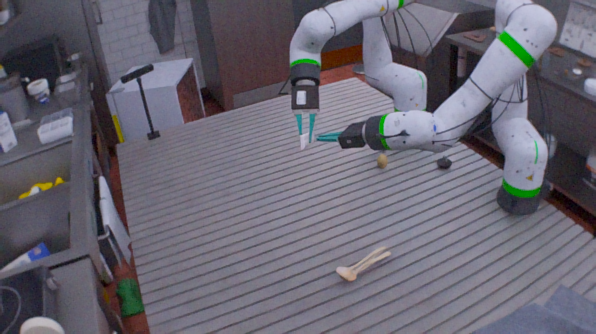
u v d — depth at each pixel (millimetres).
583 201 2210
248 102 3874
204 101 4352
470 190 1463
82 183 1563
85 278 1129
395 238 1303
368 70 1864
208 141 1934
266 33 3624
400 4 1494
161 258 1327
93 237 1381
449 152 1671
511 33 1056
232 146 1872
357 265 1188
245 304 1142
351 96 2190
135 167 1807
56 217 1585
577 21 2270
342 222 1392
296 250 1305
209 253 1324
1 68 2338
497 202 1381
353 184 1557
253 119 2074
